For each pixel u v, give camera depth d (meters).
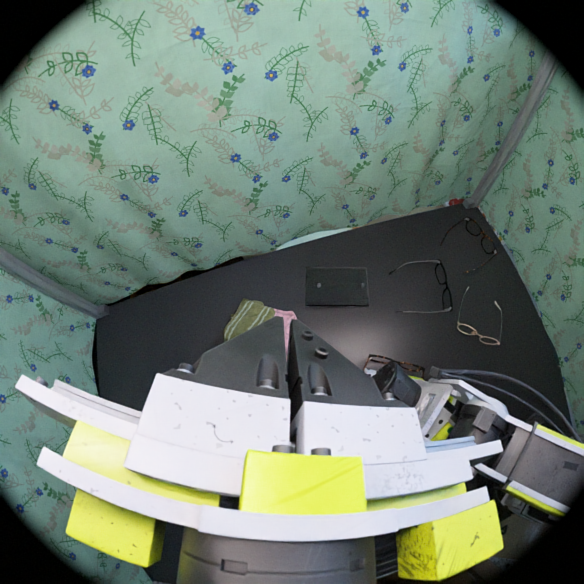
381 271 0.642
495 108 0.384
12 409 0.275
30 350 0.389
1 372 0.283
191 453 0.054
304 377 0.090
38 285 0.429
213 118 0.321
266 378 0.090
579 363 0.394
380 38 0.244
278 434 0.065
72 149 0.270
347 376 0.096
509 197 0.557
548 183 0.404
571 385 0.417
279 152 0.431
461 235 0.665
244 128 0.357
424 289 0.612
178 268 0.665
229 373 0.082
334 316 0.608
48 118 0.205
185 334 0.622
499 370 0.505
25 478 0.230
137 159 0.338
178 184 0.421
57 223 0.374
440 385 0.251
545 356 0.492
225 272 0.680
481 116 0.401
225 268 0.685
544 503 0.099
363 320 0.597
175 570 0.361
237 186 0.461
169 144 0.341
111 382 0.582
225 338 0.550
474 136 0.461
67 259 0.460
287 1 0.187
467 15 0.185
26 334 0.389
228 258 0.689
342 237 0.691
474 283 0.603
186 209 0.482
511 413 0.456
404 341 0.567
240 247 0.657
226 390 0.072
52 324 0.481
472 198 0.684
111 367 0.600
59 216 0.362
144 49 0.191
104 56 0.176
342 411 0.075
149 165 0.359
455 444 0.085
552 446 0.130
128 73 0.213
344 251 0.674
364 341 0.578
